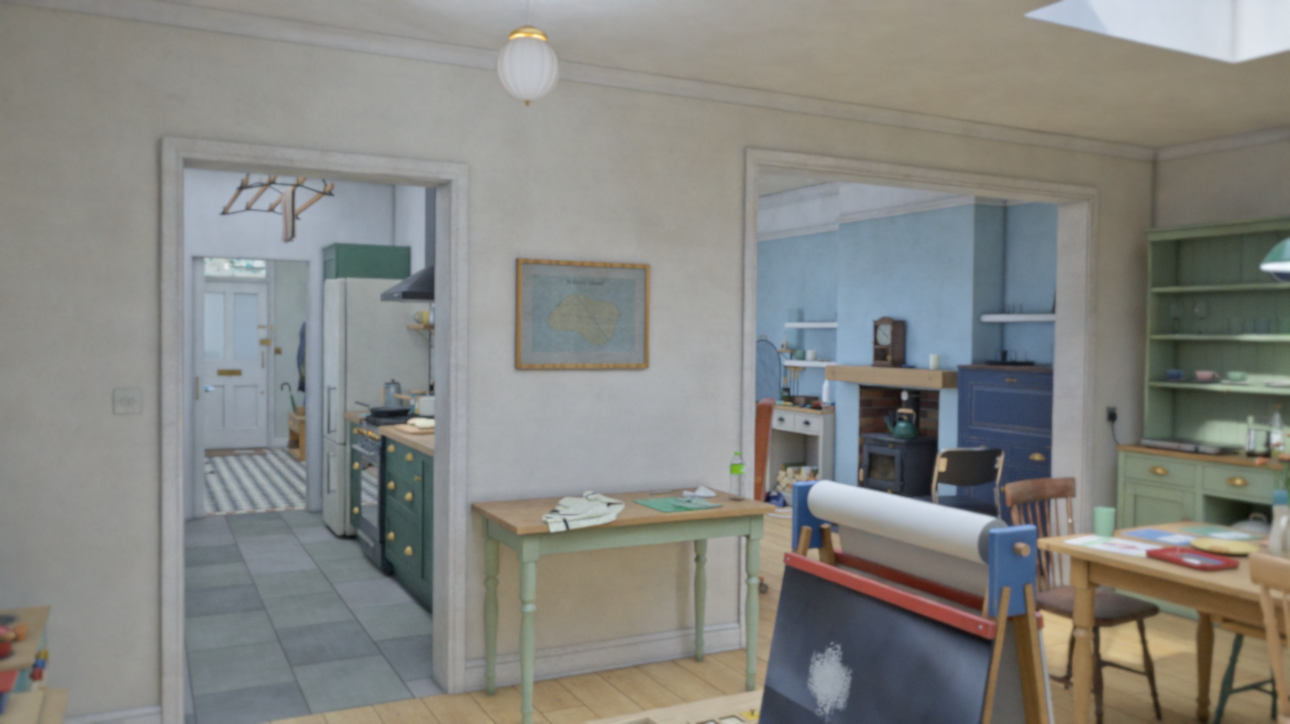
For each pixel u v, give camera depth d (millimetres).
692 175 4486
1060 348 5849
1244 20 3983
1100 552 3373
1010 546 1507
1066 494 4129
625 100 4322
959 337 6954
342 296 6905
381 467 5920
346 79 3781
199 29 3544
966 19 3529
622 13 3508
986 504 6212
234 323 12132
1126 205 5833
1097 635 3672
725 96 4539
